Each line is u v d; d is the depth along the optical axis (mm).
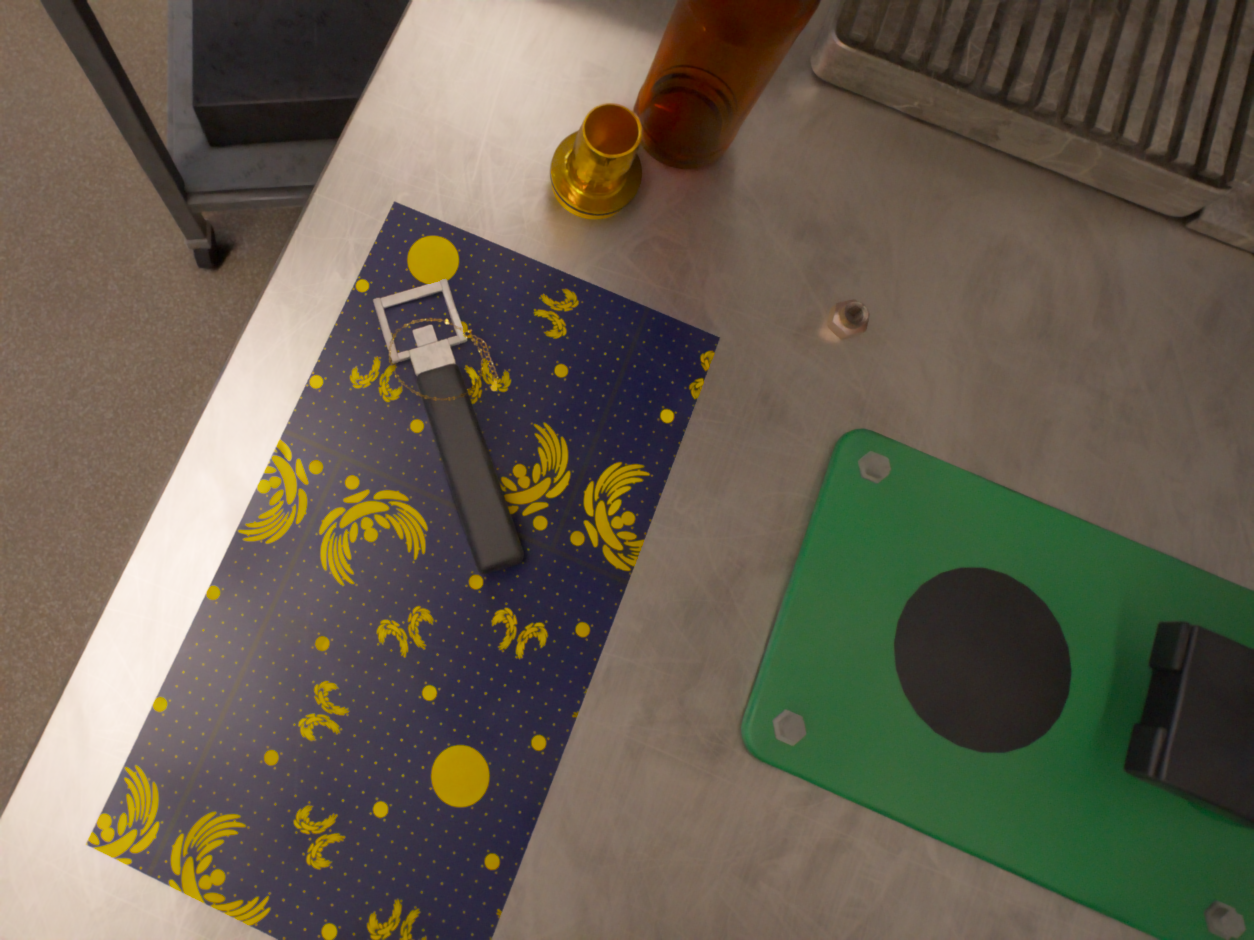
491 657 437
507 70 512
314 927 408
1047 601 439
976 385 474
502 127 504
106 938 408
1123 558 444
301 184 1241
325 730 428
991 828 415
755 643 442
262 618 439
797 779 428
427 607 442
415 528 450
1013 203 498
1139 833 415
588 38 518
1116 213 498
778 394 471
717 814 424
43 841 417
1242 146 464
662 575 449
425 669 435
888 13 479
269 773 423
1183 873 411
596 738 431
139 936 408
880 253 490
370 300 477
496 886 413
